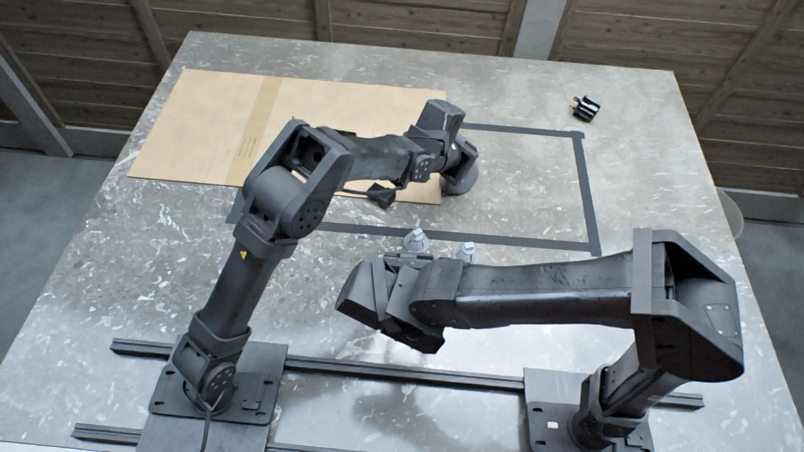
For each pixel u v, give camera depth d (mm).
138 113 1870
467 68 1285
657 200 1052
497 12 1406
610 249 975
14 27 1599
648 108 1221
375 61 1288
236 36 1327
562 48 1476
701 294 427
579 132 1162
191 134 1107
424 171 787
